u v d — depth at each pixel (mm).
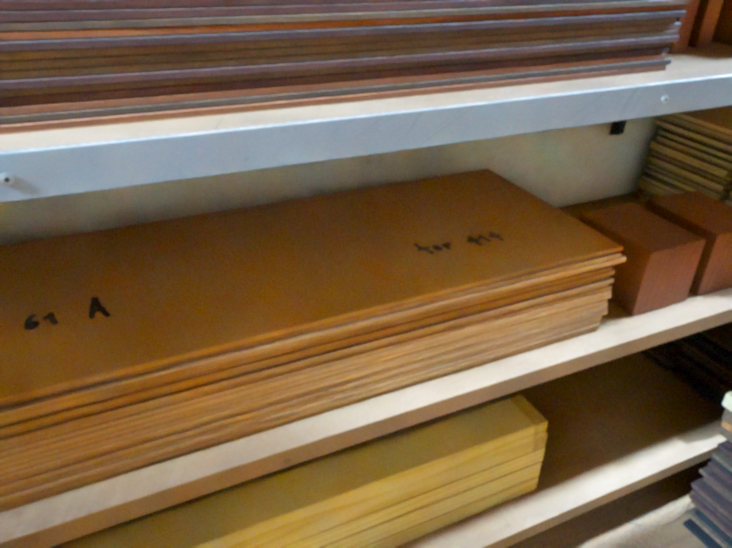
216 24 363
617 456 832
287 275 549
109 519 458
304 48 392
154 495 467
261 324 486
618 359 1008
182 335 470
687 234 691
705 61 572
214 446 505
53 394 424
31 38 327
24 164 326
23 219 612
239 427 506
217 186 682
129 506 461
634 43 506
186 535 580
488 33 445
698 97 526
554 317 622
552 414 894
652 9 500
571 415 894
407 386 573
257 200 710
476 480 719
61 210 623
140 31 348
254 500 615
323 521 634
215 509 605
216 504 610
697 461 851
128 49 350
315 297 521
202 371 468
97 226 645
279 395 511
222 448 504
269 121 380
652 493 913
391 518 680
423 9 415
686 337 962
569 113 472
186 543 573
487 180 752
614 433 868
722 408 906
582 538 844
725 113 869
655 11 503
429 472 672
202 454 498
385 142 414
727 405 733
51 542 445
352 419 537
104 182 347
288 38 382
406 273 560
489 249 605
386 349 541
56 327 473
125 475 478
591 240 629
